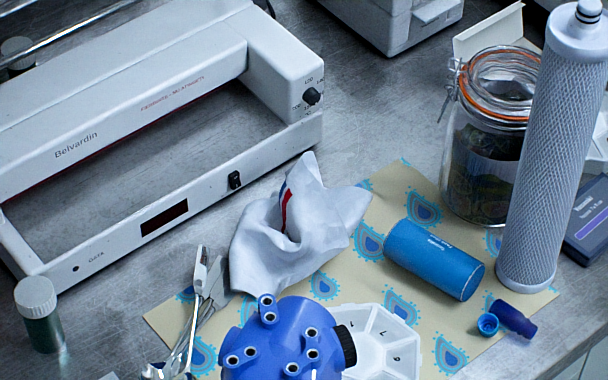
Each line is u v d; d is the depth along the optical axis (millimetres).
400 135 1327
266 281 1176
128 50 1219
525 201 1080
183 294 1169
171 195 1182
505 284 1177
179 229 1230
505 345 1135
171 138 1232
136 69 1200
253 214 1183
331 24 1458
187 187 1191
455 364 1116
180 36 1236
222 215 1243
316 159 1300
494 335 1139
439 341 1134
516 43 1402
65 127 1142
